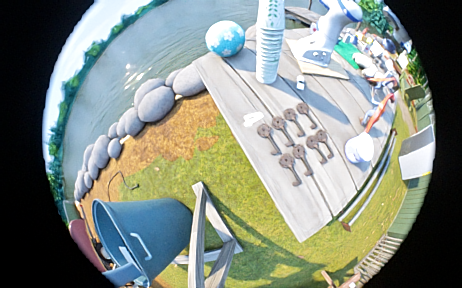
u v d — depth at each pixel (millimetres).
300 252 584
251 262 606
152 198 848
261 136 369
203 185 834
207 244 693
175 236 464
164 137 1022
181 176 894
